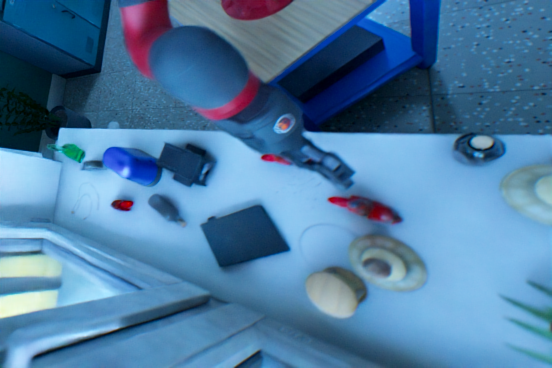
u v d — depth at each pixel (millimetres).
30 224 928
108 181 928
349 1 678
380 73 982
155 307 476
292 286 537
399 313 439
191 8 1001
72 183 1051
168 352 349
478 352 383
